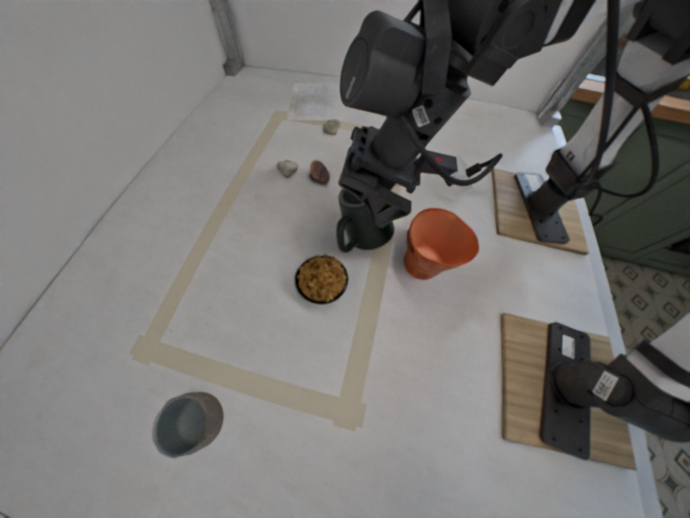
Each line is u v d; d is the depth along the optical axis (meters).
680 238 1.096
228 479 0.323
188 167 0.599
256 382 0.382
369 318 0.431
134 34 0.492
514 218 0.516
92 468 0.323
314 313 0.435
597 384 0.279
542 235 0.485
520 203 0.536
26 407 0.356
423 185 0.572
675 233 1.089
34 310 0.429
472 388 0.378
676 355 0.226
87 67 0.428
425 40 0.173
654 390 0.228
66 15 0.378
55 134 0.409
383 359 0.400
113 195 0.544
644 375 0.242
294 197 0.552
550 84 0.653
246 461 0.333
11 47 0.329
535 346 0.394
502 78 0.676
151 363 0.392
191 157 0.616
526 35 0.164
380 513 0.307
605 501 0.306
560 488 0.315
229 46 0.761
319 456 0.337
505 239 0.506
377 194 0.294
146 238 0.504
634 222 1.106
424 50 0.179
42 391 0.367
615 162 0.369
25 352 0.394
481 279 0.464
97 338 0.408
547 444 0.326
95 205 0.509
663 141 0.784
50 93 0.387
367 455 0.338
